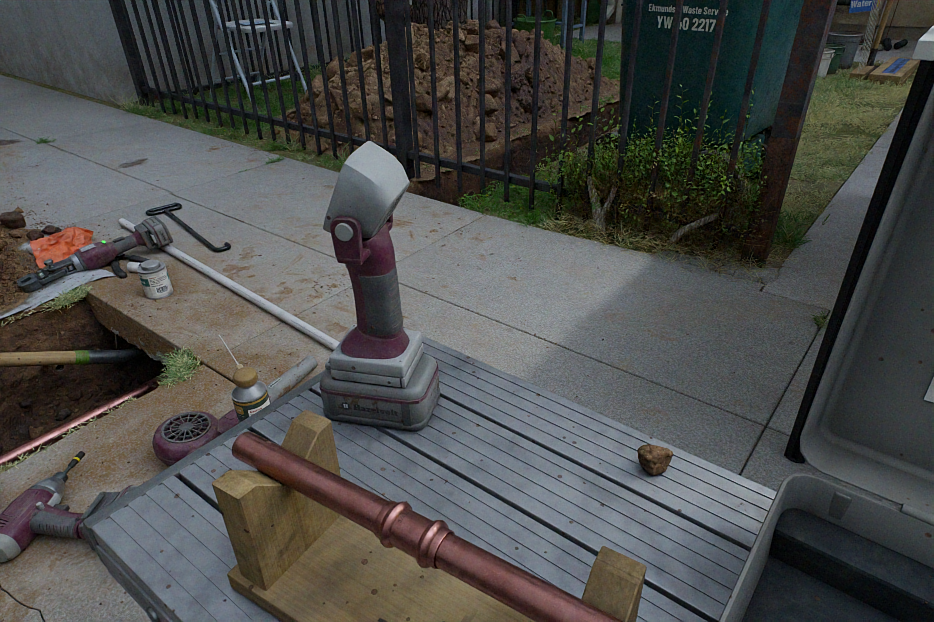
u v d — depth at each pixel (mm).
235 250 2167
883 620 456
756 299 1839
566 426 645
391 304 593
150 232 2094
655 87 2352
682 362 1577
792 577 485
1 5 4481
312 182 2749
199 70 4417
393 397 621
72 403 1947
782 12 2067
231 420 1325
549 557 511
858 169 2790
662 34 2246
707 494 566
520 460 605
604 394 1472
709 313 1775
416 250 2153
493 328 1722
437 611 453
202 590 491
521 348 1638
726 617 390
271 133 3264
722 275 1968
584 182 2392
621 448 617
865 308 488
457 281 1957
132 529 542
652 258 2076
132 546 527
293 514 472
